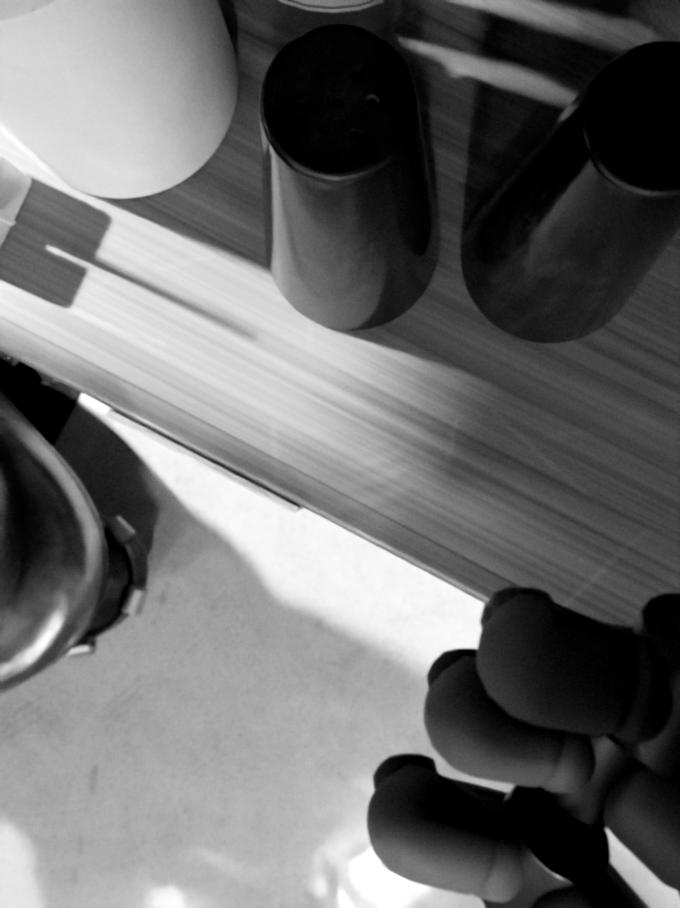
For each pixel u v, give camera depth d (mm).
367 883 1118
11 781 1137
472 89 247
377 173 152
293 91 151
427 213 197
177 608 1141
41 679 1142
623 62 150
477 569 241
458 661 83
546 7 247
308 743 1128
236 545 1142
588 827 85
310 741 1128
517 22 247
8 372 1159
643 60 149
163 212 248
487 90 247
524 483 241
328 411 244
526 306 217
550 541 240
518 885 81
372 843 83
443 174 246
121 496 1150
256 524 1143
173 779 1131
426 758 88
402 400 243
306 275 206
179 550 1144
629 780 76
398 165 155
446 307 244
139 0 170
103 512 1150
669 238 178
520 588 75
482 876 80
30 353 247
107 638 1142
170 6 182
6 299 248
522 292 211
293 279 216
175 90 204
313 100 151
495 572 240
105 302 247
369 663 1130
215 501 1146
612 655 67
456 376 243
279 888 1121
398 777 84
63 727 1138
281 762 1128
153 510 1148
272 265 230
